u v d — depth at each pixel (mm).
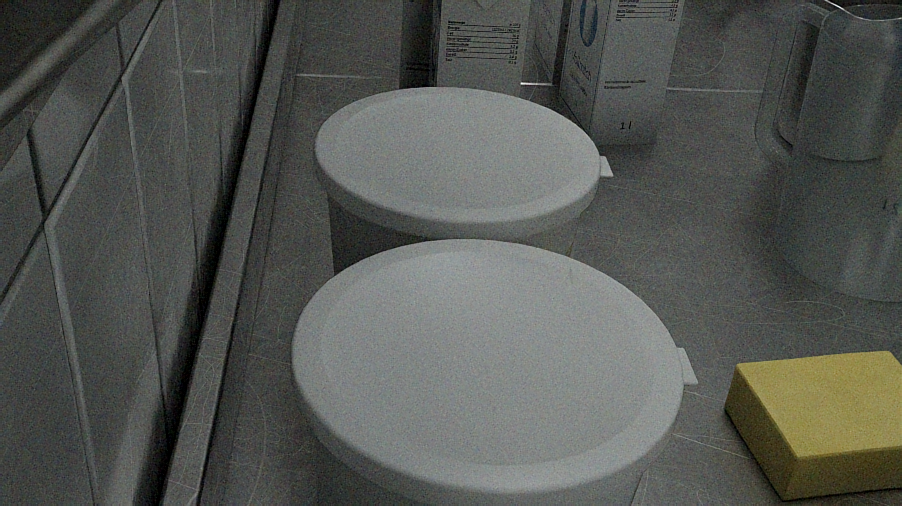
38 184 280
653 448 374
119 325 371
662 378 405
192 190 522
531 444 370
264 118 746
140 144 400
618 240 748
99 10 120
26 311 269
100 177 340
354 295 441
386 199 510
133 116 387
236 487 518
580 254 728
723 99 982
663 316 670
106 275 350
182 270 498
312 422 380
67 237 303
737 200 812
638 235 756
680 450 563
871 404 554
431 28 803
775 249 752
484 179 539
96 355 340
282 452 541
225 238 606
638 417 384
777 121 946
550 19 987
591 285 458
